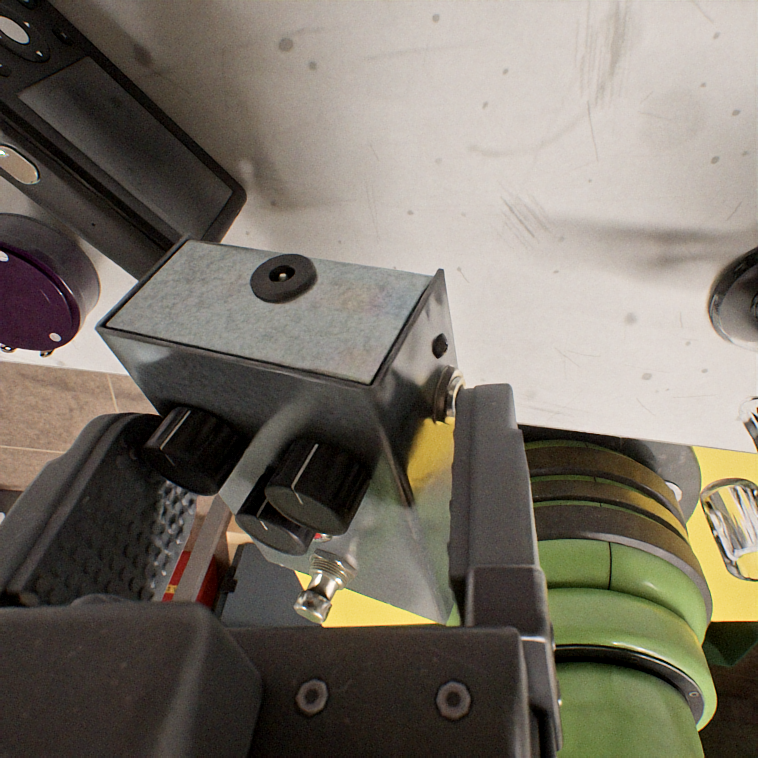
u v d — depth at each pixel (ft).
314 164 0.760
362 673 0.266
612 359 0.907
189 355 0.407
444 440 0.494
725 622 5.550
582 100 0.694
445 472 0.514
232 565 4.715
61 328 0.788
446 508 0.538
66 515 0.403
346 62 0.688
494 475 0.353
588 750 0.839
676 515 1.141
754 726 6.294
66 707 0.207
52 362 0.995
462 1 0.646
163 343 0.413
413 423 0.421
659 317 0.858
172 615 0.223
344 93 0.708
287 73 0.700
